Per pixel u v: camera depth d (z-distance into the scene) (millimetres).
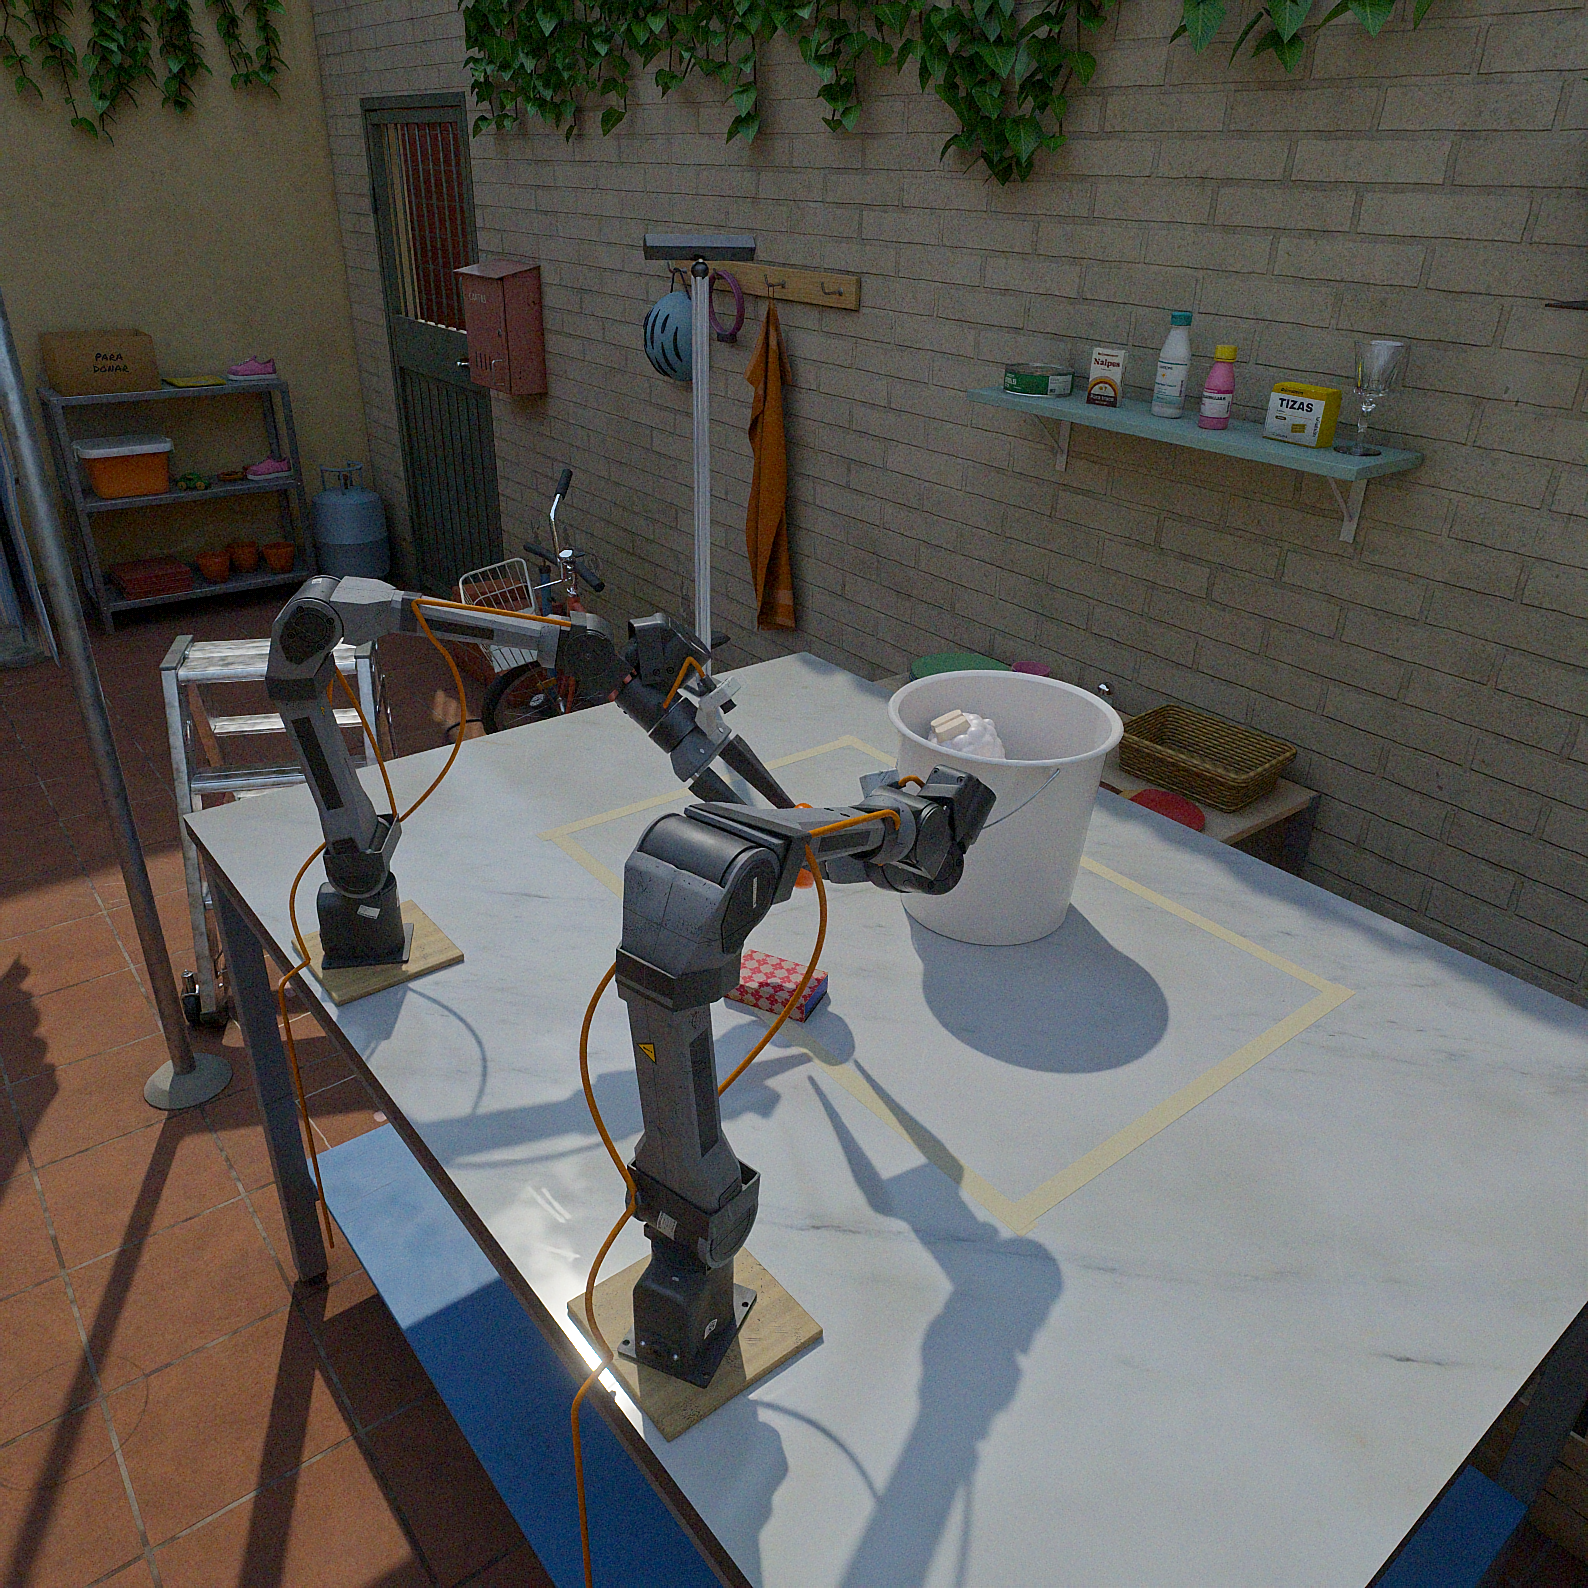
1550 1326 997
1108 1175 1135
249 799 1749
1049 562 2531
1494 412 1786
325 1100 2501
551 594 4431
